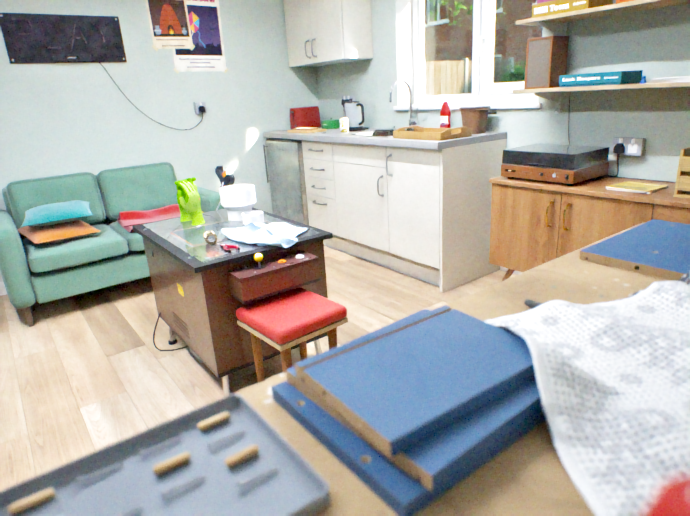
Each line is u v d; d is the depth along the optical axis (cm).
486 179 302.0
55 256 281.1
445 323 54.9
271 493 38.3
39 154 336.3
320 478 37.7
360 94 407.2
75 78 338.8
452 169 281.5
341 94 427.5
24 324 291.9
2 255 266.8
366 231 348.2
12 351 259.8
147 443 44.6
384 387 43.8
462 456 37.6
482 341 50.6
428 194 290.0
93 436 188.6
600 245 86.6
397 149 302.2
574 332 58.9
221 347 190.6
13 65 316.8
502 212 271.2
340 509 36.8
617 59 243.6
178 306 216.2
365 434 39.8
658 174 241.1
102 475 41.2
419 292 303.5
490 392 43.0
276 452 42.7
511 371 45.0
